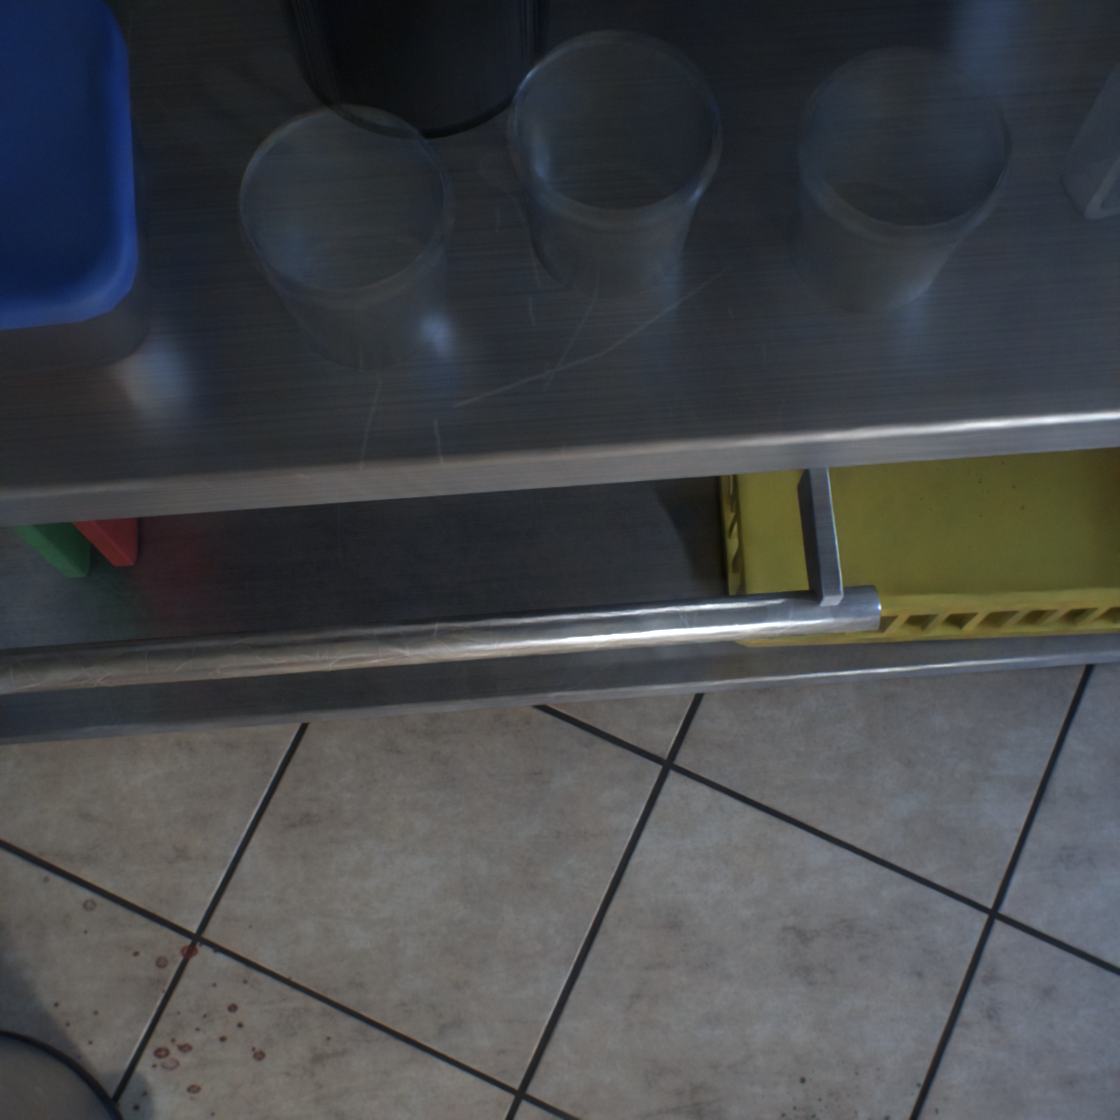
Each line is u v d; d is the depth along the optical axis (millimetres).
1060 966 1440
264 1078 1414
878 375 619
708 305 626
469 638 648
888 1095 1412
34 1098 1236
